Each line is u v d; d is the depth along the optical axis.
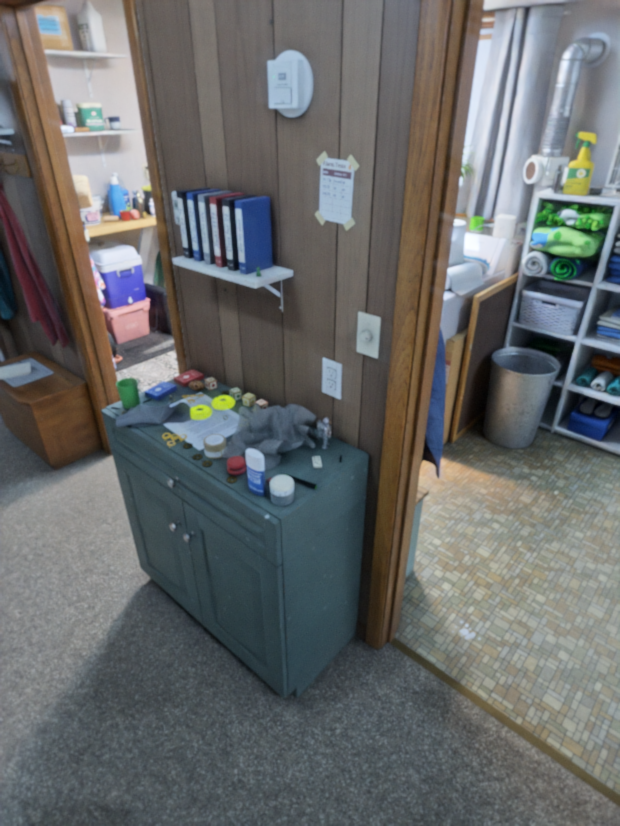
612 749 1.629
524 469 2.855
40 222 2.400
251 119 1.338
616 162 2.699
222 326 1.777
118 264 4.016
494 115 2.956
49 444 2.754
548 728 1.683
